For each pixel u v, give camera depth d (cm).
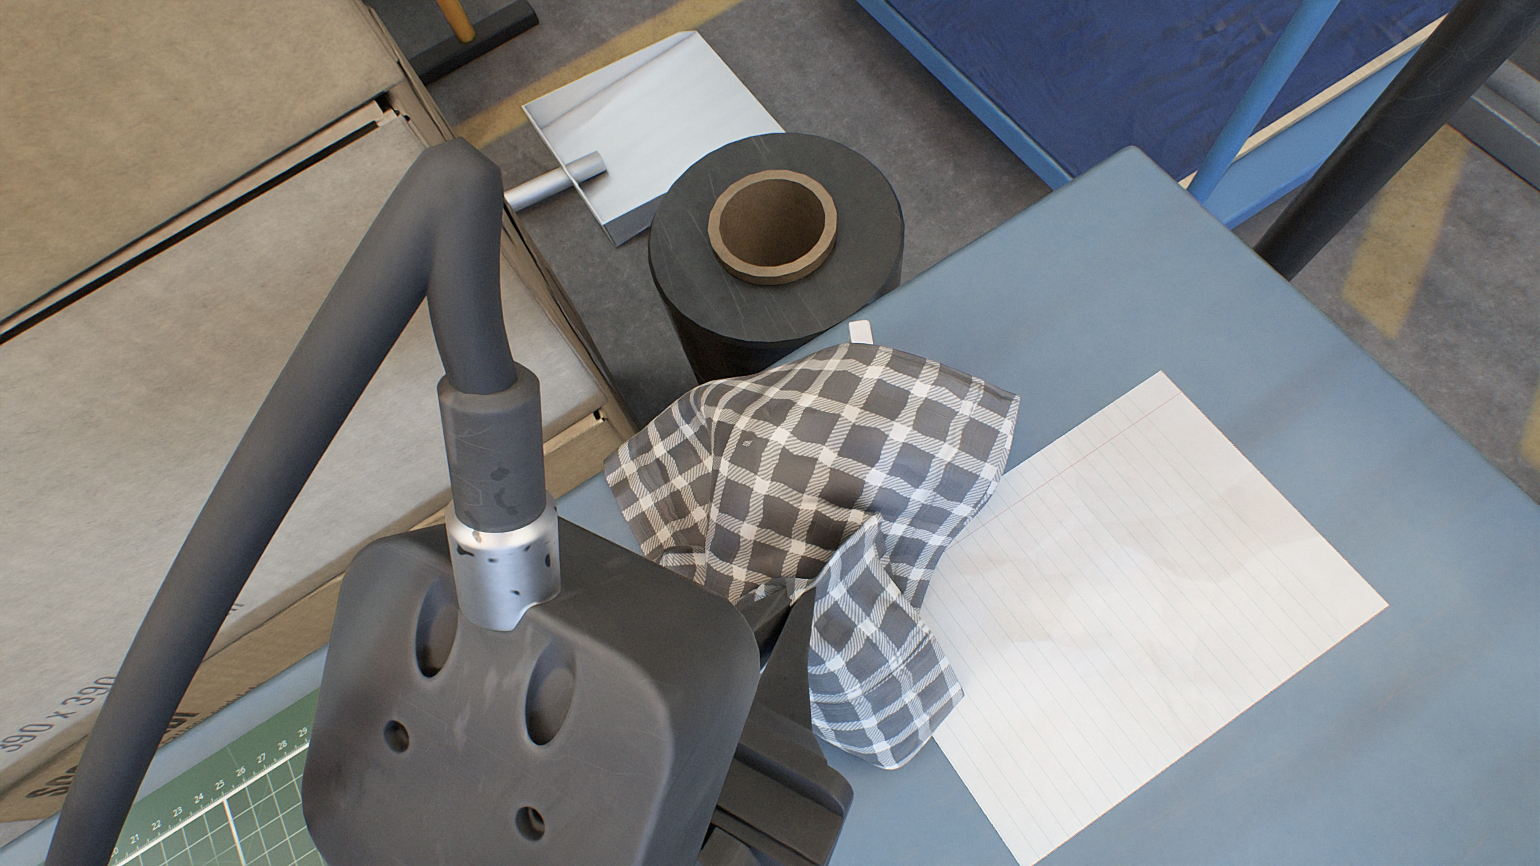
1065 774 28.2
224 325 22.9
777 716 17.1
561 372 34.8
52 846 7.8
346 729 8.9
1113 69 95.5
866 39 126.4
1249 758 27.7
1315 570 29.7
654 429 33.7
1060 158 91.6
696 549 30.4
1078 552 31.0
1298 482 31.0
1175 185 36.6
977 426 25.5
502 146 127.1
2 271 18.5
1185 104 92.4
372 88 20.5
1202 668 28.9
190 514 28.5
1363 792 27.0
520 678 7.9
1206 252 35.1
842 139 119.5
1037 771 28.3
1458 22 27.5
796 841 14.2
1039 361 34.2
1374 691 28.0
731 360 53.5
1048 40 98.3
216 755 31.7
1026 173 113.4
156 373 22.9
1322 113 91.3
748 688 9.2
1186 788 27.6
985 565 31.2
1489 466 30.4
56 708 33.1
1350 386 32.2
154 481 26.2
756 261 62.0
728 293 51.9
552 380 34.9
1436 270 100.8
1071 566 30.8
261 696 32.7
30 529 24.8
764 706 17.6
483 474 6.7
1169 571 30.3
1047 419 33.2
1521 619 28.3
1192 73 93.9
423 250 5.5
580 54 132.7
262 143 19.9
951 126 118.0
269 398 6.0
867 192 53.6
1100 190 37.0
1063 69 96.3
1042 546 31.2
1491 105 102.5
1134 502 31.4
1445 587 29.0
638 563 9.8
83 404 22.3
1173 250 35.4
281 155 20.6
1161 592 30.1
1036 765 28.4
